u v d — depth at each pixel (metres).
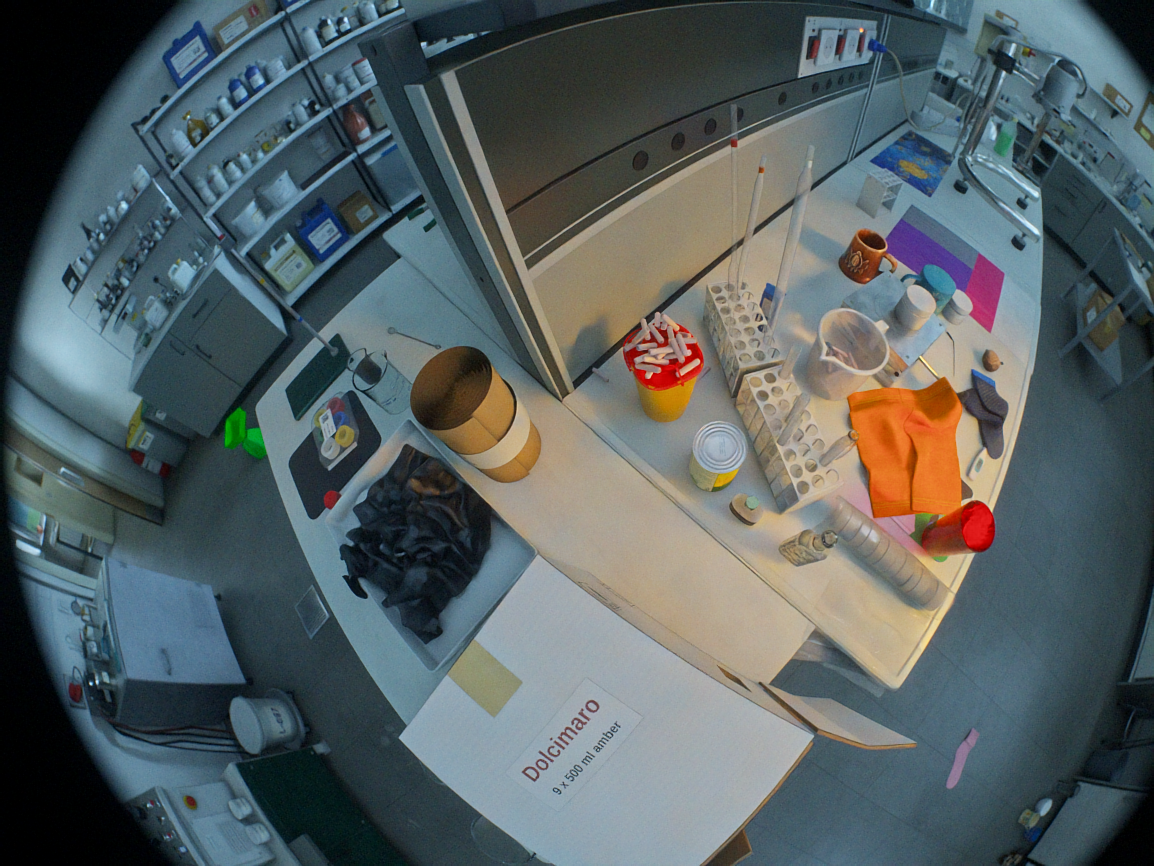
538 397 0.702
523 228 0.390
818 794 1.009
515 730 0.283
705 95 0.414
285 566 1.507
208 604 1.273
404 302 0.839
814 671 1.221
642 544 0.591
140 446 1.433
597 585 0.458
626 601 0.513
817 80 0.542
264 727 0.907
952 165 1.001
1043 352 1.638
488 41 0.245
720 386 0.682
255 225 1.558
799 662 1.242
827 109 0.656
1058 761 0.717
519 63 0.239
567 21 0.250
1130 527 1.108
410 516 0.556
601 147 0.379
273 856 0.426
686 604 0.552
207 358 1.532
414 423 0.659
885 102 0.856
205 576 1.490
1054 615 1.085
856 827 0.905
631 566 0.580
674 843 0.230
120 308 1.022
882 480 0.581
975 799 0.809
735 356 0.599
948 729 1.014
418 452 0.653
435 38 0.177
